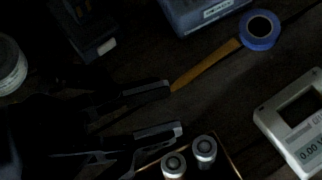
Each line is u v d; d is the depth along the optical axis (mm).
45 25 1115
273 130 985
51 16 1078
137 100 581
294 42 1070
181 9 1020
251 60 1064
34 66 1088
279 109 1007
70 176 565
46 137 562
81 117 568
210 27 1091
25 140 562
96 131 1041
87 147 550
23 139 562
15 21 1122
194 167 1003
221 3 1034
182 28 1046
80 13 1028
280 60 1060
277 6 1096
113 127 1039
